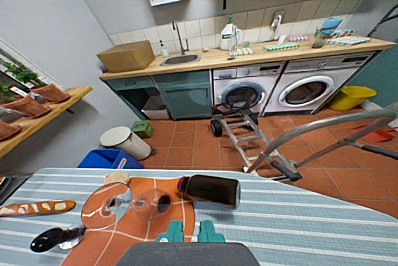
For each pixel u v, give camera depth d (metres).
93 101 1.177
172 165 1.357
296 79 1.181
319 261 0.242
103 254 0.292
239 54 1.117
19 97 0.669
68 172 0.475
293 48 1.060
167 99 1.474
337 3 1.066
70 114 0.984
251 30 1.261
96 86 1.215
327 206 0.300
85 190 0.413
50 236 0.265
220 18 1.191
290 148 1.312
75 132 1.013
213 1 1.099
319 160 1.183
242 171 1.207
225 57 1.144
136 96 1.784
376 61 1.436
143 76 1.214
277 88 1.282
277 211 0.306
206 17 1.196
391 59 1.315
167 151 1.502
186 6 1.136
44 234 0.265
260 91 1.283
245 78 1.199
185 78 1.229
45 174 0.483
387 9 1.087
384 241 0.249
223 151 1.396
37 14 0.822
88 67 1.145
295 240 0.267
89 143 1.122
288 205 0.311
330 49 0.946
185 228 0.306
